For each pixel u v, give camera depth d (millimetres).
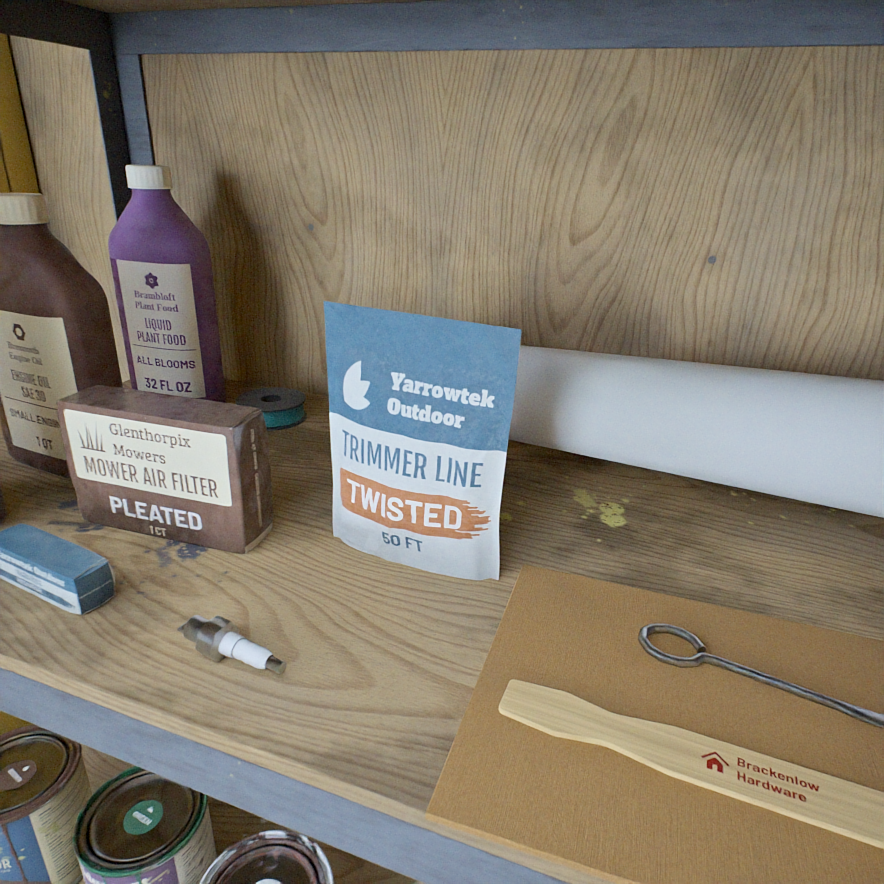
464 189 622
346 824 307
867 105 494
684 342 604
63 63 724
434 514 422
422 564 446
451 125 605
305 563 450
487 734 317
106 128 699
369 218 666
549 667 361
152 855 539
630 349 623
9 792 589
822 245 538
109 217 780
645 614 406
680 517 528
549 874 271
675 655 373
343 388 433
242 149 687
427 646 378
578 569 455
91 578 389
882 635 403
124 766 750
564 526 508
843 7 472
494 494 412
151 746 342
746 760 305
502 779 295
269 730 320
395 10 577
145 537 472
